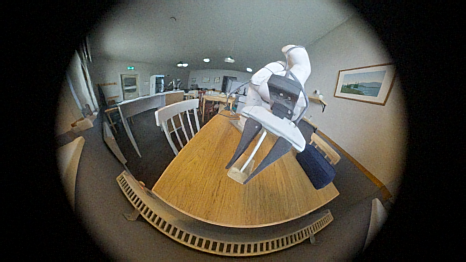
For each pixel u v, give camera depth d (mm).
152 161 720
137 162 546
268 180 199
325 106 496
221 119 550
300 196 128
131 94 1250
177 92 1077
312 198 106
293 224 122
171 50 1162
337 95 271
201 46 1400
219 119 544
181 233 67
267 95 218
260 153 311
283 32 413
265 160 109
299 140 98
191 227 105
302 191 143
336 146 315
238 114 731
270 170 236
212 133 378
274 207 117
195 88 4007
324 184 108
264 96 230
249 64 2934
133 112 508
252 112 146
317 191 121
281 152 104
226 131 419
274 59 1655
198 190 145
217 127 439
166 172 151
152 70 1746
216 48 1631
